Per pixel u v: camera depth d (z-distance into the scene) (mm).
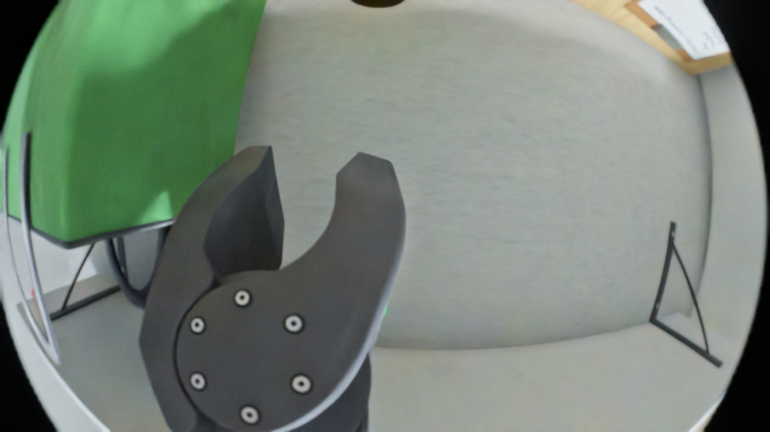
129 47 78
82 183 70
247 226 116
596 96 270
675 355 179
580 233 292
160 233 235
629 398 153
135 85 93
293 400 54
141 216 119
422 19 276
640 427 107
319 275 78
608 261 292
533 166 288
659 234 281
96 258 345
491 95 282
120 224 101
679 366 154
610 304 298
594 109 273
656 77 251
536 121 282
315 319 69
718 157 217
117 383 137
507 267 301
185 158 157
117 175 95
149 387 157
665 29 170
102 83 69
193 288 68
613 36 253
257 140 302
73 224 66
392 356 299
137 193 114
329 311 71
